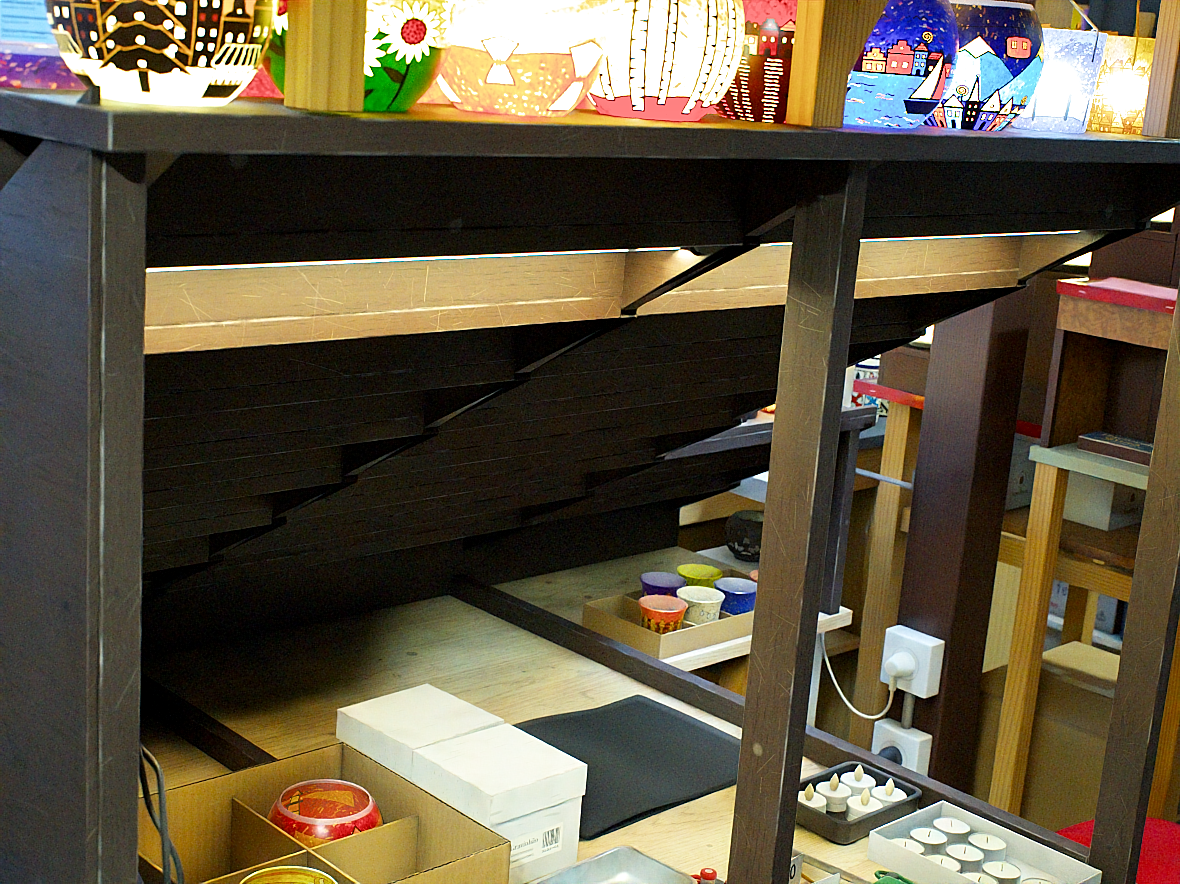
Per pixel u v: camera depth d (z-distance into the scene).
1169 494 1.578
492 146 0.872
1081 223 1.530
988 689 3.054
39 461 0.822
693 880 1.566
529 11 0.919
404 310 1.176
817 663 2.699
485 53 0.928
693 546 3.149
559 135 0.902
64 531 0.810
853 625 3.222
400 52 0.860
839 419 1.171
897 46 1.148
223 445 1.382
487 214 1.052
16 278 0.818
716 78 1.022
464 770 1.596
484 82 0.938
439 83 0.969
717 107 1.122
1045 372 2.543
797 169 1.177
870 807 1.781
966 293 1.742
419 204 1.014
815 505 1.174
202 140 0.758
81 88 0.873
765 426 2.237
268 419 1.406
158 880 1.397
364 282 1.147
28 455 0.830
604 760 1.860
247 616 2.173
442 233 1.031
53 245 0.786
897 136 1.103
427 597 2.378
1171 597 1.588
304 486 1.595
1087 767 2.906
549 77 0.938
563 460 1.993
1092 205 1.537
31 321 0.811
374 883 1.511
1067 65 1.324
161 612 2.083
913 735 2.523
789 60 1.076
